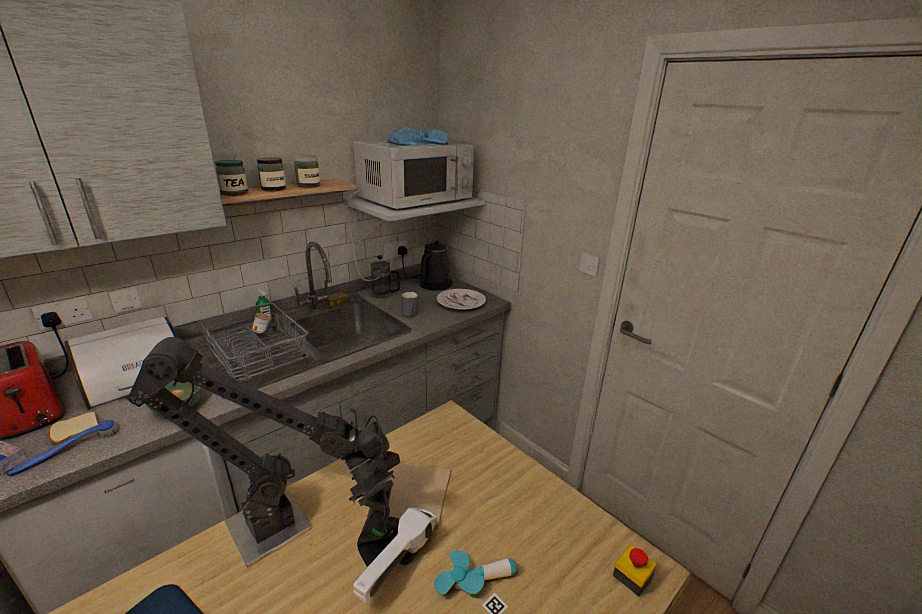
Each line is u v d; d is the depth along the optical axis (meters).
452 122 2.268
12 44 1.067
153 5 1.210
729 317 1.533
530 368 2.335
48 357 1.569
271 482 1.063
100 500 1.291
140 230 1.365
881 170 1.157
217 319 1.910
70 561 1.293
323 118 1.936
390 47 2.029
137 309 1.702
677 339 1.696
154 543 1.448
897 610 1.398
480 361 2.347
